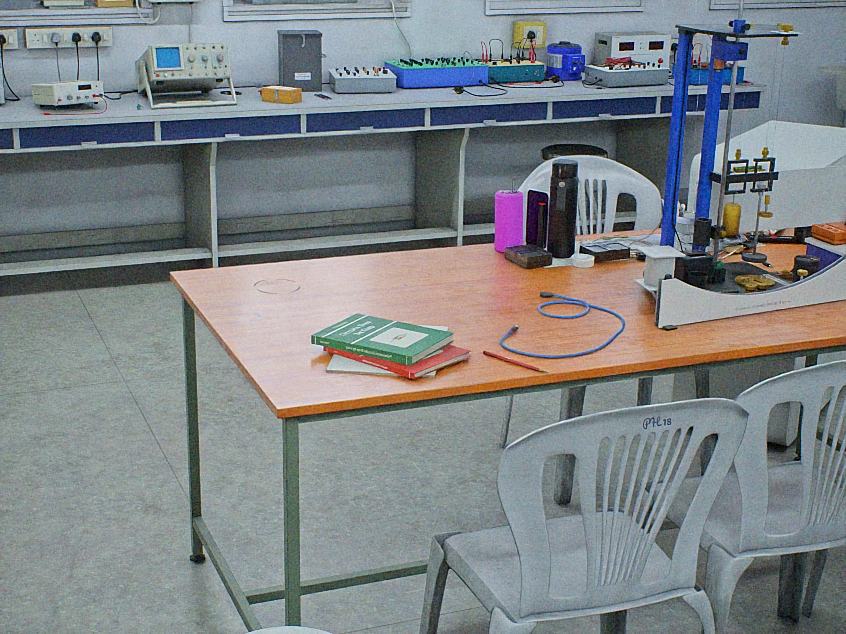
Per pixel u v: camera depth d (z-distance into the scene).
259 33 6.172
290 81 6.073
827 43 7.323
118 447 4.176
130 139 5.502
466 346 2.817
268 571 3.461
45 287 5.722
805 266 3.228
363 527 3.700
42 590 3.352
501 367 2.702
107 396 4.571
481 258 3.451
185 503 3.820
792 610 3.277
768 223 3.438
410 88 6.254
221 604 3.304
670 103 6.382
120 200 6.163
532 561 2.412
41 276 5.871
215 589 3.371
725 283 3.178
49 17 5.814
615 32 6.764
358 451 4.178
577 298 3.144
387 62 6.366
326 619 3.246
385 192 6.630
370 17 6.330
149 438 4.245
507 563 2.626
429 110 5.943
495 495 3.902
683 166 7.216
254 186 6.376
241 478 3.981
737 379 4.223
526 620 2.439
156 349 5.019
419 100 5.939
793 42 7.241
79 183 6.073
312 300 3.096
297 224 6.471
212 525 3.696
